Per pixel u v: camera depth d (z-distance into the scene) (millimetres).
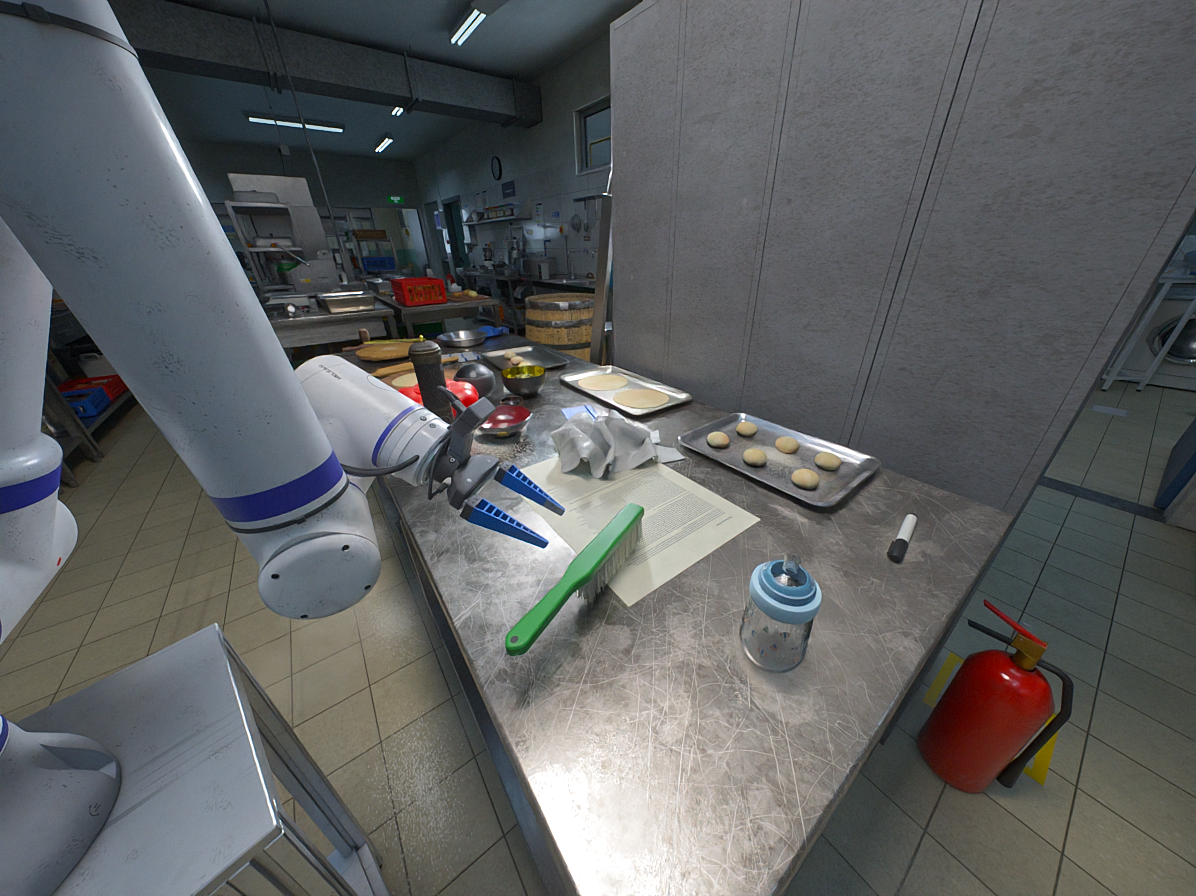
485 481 540
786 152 835
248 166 7500
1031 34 547
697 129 981
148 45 2971
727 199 971
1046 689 832
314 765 693
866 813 953
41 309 346
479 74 4233
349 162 8326
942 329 714
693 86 957
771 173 871
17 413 350
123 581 1669
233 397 301
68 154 223
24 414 356
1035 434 658
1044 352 623
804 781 348
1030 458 671
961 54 603
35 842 315
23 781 323
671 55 979
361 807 980
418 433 494
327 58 3533
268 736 615
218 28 3130
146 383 278
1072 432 2757
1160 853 888
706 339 1148
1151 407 3124
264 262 4345
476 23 3272
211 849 340
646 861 305
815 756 365
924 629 481
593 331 1609
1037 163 575
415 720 1158
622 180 1231
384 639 1397
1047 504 2029
